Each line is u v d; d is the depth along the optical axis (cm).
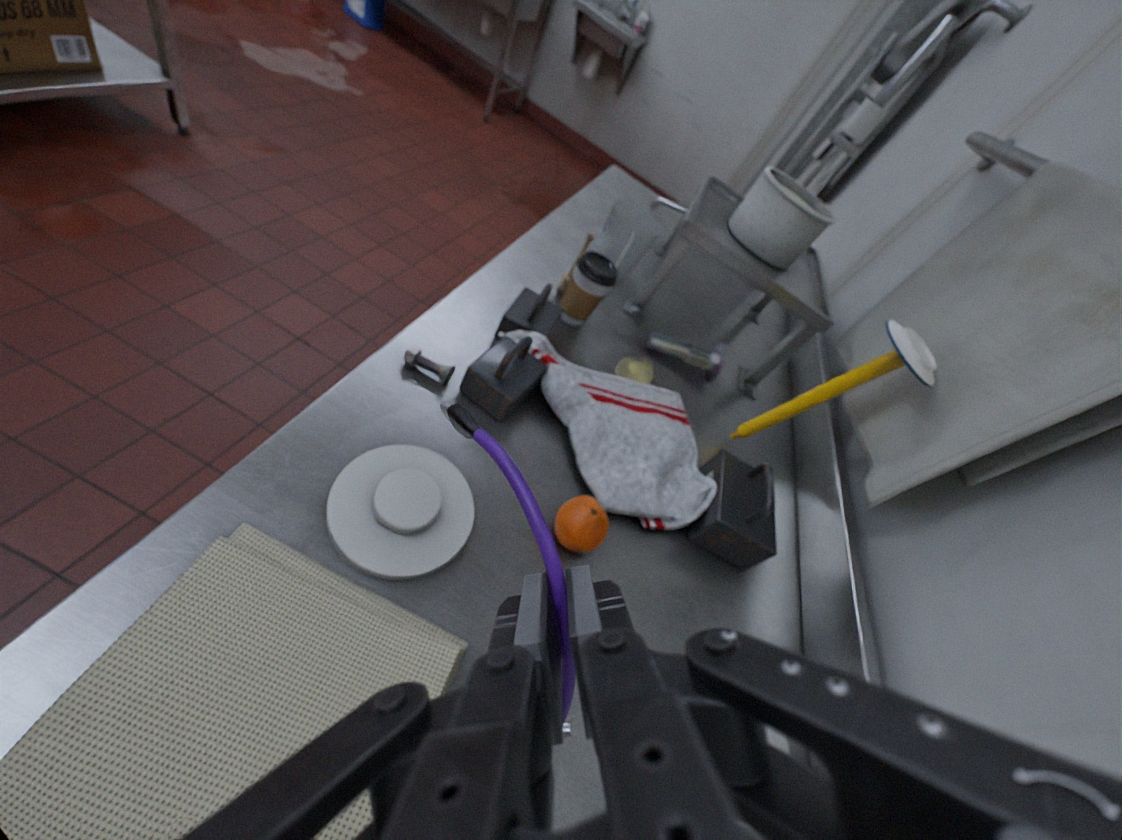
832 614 51.4
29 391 103.0
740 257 69.4
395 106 267.4
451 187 239.5
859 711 5.7
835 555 56.0
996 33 109.9
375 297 167.6
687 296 95.7
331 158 207.7
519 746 6.0
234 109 197.7
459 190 241.2
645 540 51.9
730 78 298.1
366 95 259.6
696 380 77.3
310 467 40.1
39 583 85.6
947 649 42.5
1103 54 70.8
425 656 34.3
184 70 198.5
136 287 128.9
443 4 329.7
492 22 294.9
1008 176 74.5
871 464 56.1
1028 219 54.7
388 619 35.1
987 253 57.8
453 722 6.7
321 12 301.0
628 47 281.7
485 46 336.6
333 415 44.1
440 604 38.1
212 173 168.8
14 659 26.3
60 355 110.1
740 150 320.8
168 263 138.0
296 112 217.6
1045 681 35.3
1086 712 32.5
